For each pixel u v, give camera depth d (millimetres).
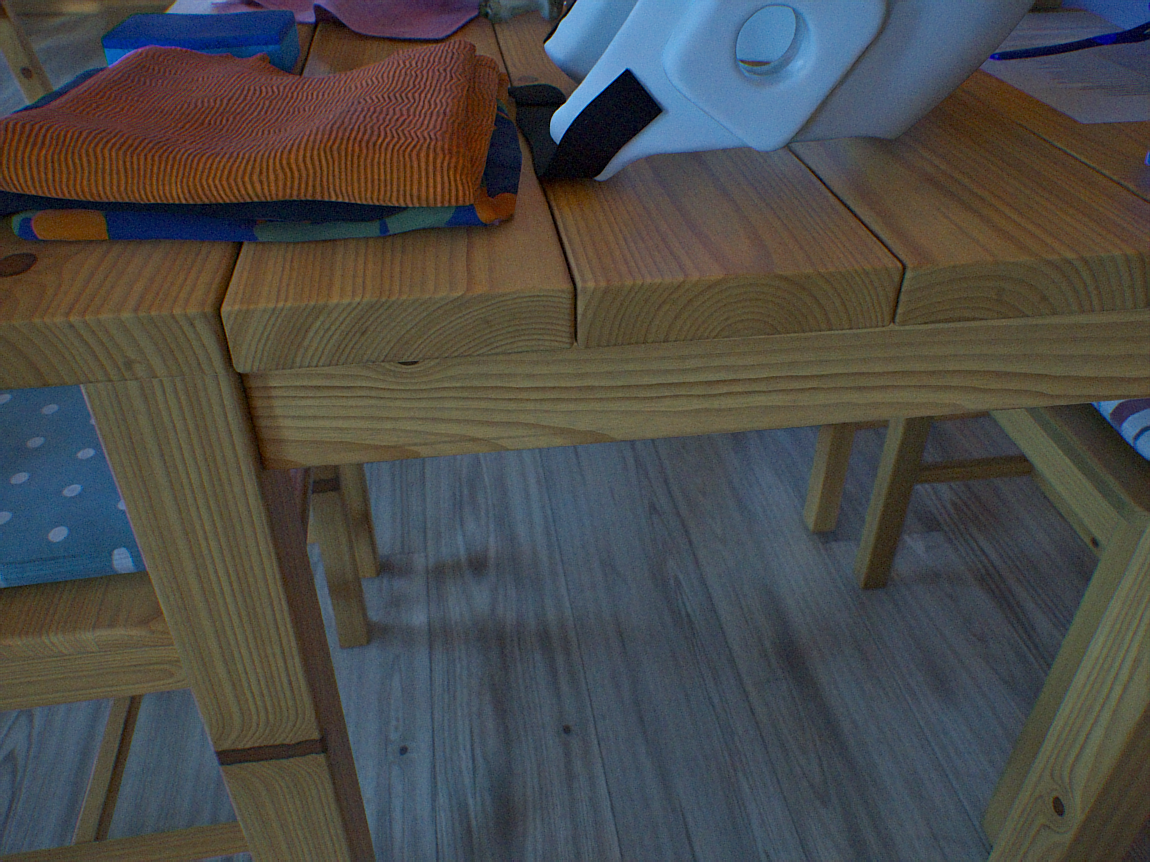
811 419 458
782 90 379
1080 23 680
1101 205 402
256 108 418
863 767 1031
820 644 1175
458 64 452
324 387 408
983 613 1218
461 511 1381
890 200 406
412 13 680
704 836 964
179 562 443
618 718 1083
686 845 956
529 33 651
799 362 437
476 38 640
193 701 1101
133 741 1055
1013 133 480
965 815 985
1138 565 630
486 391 422
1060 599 1239
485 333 344
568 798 999
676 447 1511
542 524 1358
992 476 1170
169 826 971
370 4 652
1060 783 736
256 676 495
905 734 1066
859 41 371
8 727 1070
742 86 377
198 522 431
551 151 445
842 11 364
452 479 1442
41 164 348
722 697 1108
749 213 393
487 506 1390
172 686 642
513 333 346
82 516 624
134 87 437
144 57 471
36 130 353
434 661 1151
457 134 378
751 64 588
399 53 503
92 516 624
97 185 351
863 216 392
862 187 418
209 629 471
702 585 1258
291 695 508
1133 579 636
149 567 443
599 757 1040
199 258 356
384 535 1337
